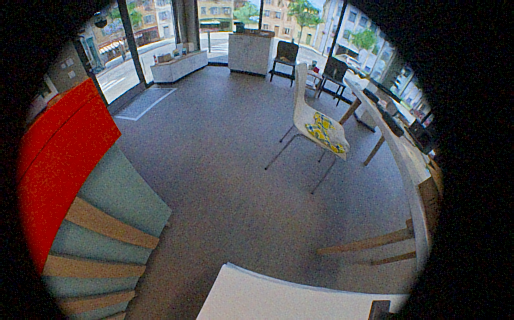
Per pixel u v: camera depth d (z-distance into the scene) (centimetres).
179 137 131.0
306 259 76.0
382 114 42.1
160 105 168.8
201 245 82.2
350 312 11.1
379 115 40.8
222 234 86.3
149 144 127.2
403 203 91.1
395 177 112.7
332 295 13.6
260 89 193.4
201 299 64.0
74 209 17.8
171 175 108.3
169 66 176.9
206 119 145.7
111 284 31.5
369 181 108.1
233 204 96.9
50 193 11.8
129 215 39.2
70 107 11.8
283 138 123.4
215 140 128.2
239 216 92.6
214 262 76.9
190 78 224.2
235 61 212.2
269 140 129.7
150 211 50.7
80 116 14.5
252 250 81.0
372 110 44.9
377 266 62.8
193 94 181.4
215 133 133.3
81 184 18.9
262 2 117.3
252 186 104.2
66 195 15.5
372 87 122.1
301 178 108.3
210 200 98.2
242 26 155.3
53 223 12.4
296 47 167.3
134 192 39.5
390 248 68.0
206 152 120.5
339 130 76.0
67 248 16.4
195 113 152.7
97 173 24.2
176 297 63.4
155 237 55.3
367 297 11.7
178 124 142.2
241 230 87.7
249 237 85.4
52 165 11.6
